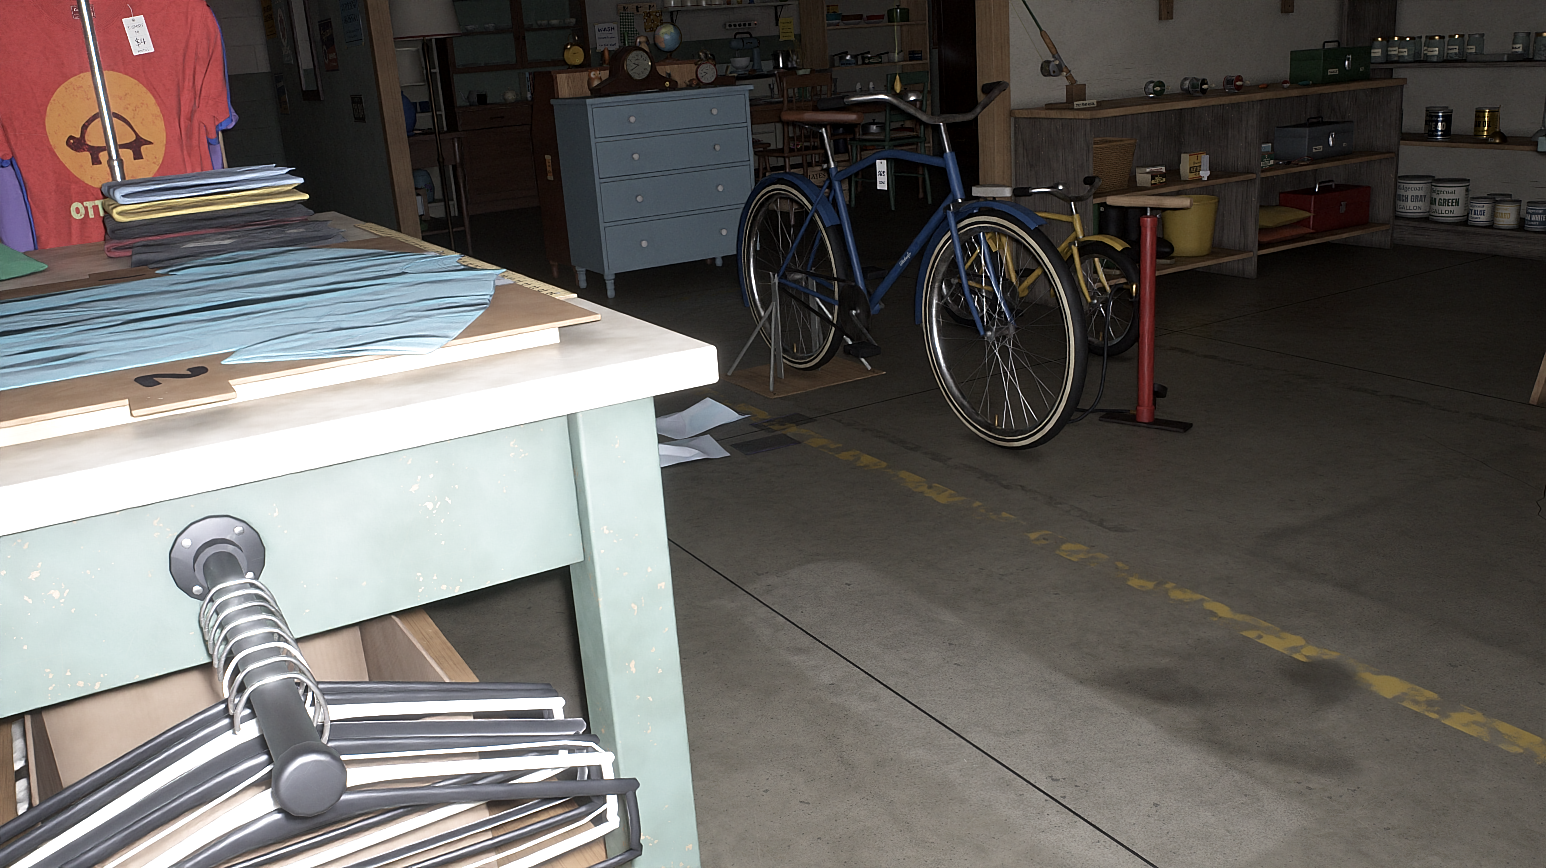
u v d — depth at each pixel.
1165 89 5.539
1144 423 3.549
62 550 0.857
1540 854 1.653
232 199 1.989
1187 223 5.335
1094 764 1.947
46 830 0.775
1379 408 3.568
